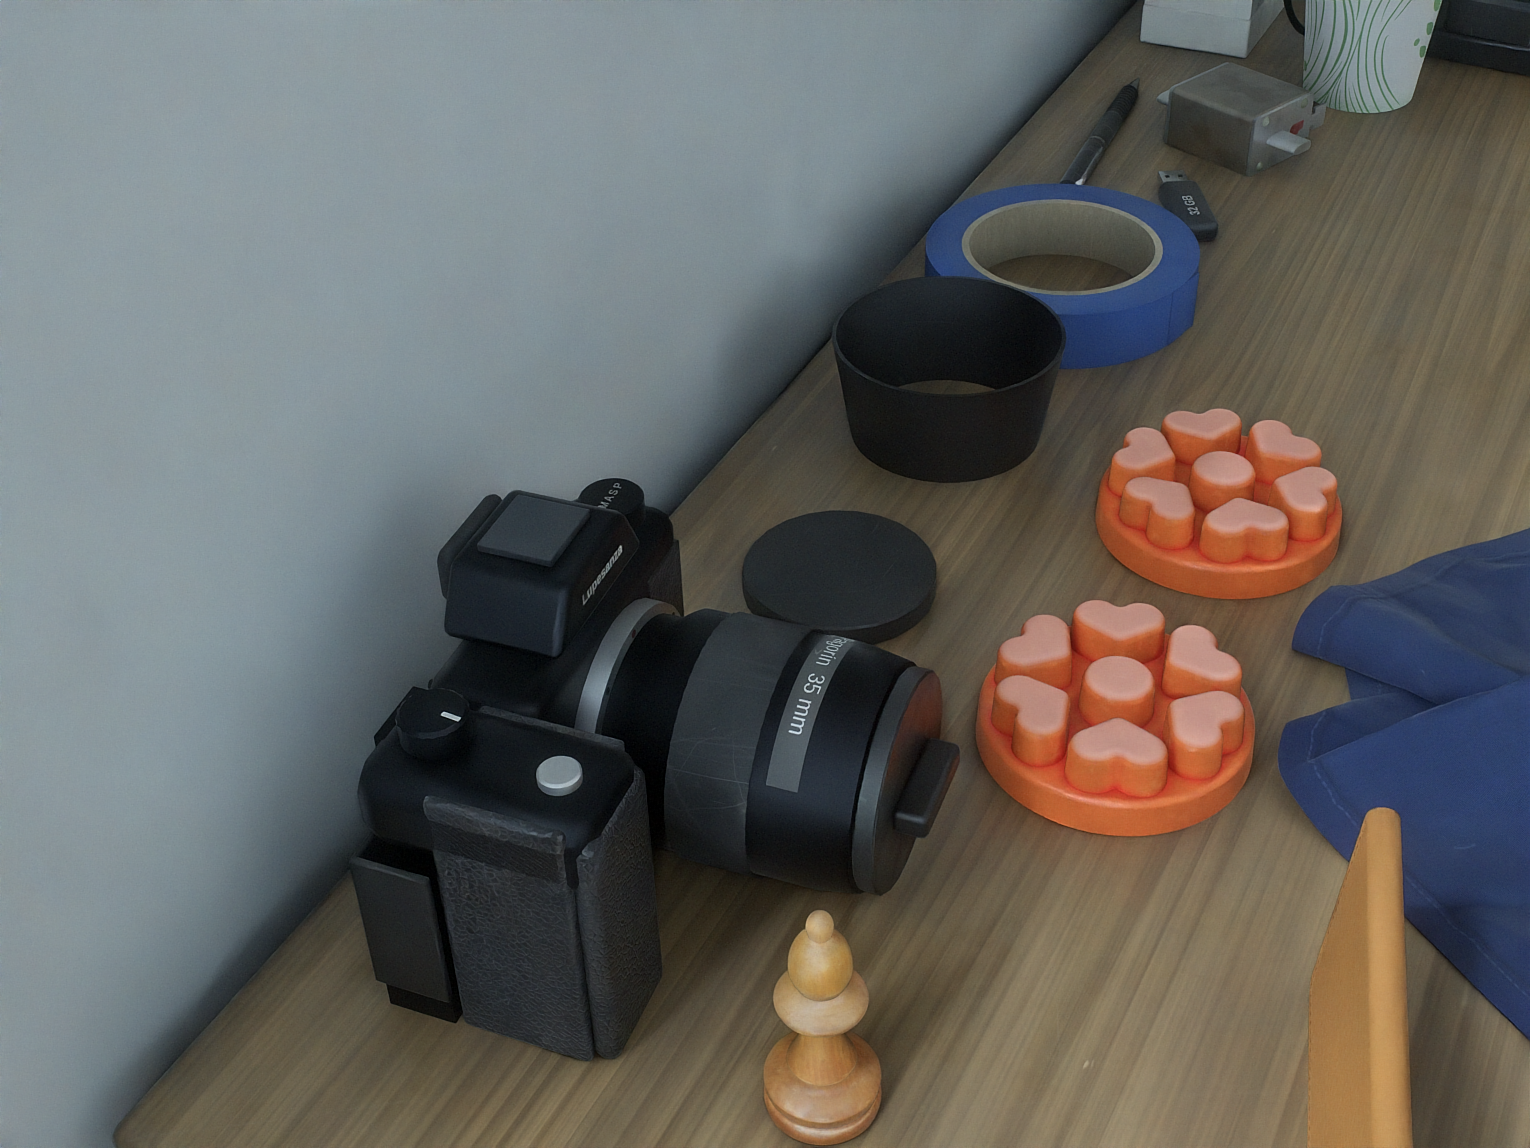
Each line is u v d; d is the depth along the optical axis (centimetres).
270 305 47.9
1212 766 55.2
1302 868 54.2
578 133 59.0
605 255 62.5
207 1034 50.8
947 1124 47.7
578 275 61.3
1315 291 79.8
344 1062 49.9
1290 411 72.7
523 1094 48.9
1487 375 74.3
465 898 47.3
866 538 65.7
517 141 56.1
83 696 45.4
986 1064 49.2
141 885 49.2
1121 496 66.5
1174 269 76.7
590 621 51.1
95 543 44.4
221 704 50.3
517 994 48.9
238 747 51.4
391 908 48.2
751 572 64.4
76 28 39.9
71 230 41.3
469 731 46.8
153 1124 48.5
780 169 72.9
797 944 44.9
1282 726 58.9
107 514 44.5
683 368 69.8
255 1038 50.6
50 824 45.5
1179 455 68.0
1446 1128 47.2
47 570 43.2
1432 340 76.5
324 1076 49.6
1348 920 46.5
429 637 58.8
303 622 52.6
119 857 48.1
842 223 79.8
